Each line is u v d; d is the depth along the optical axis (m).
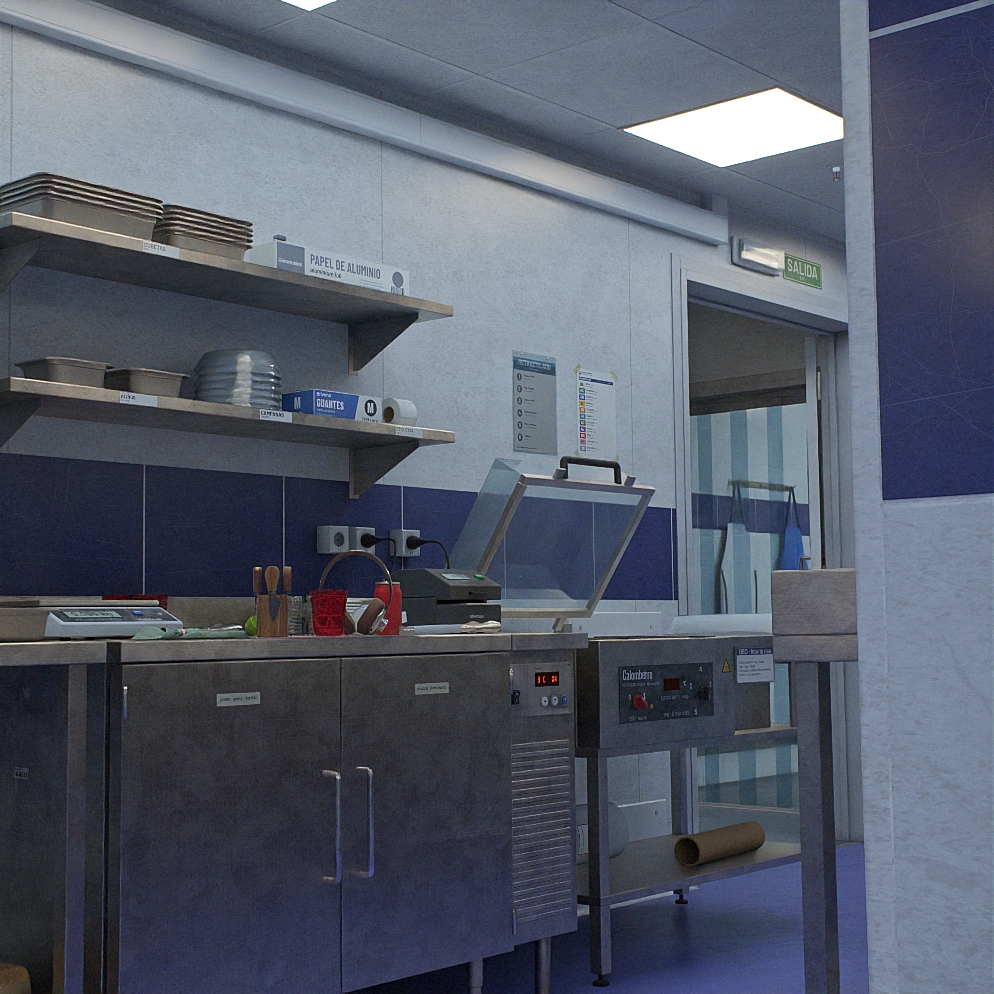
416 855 3.518
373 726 3.443
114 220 3.549
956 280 1.061
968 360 1.053
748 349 7.860
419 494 4.632
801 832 2.432
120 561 3.834
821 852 2.408
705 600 8.738
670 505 5.590
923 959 1.052
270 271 3.855
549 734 3.968
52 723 3.100
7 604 3.304
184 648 3.075
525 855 3.865
